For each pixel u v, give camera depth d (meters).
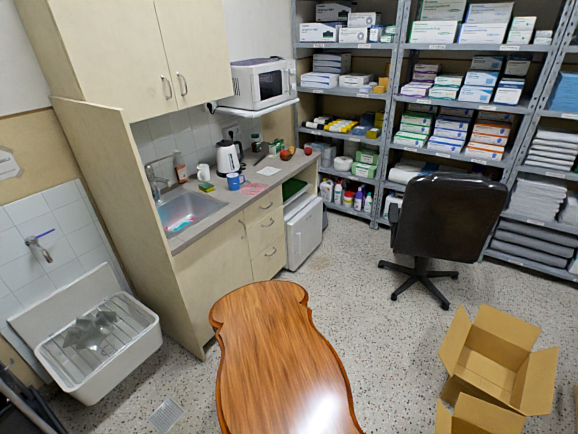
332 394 1.011
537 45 1.743
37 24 1.118
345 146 3.057
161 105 1.461
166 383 1.779
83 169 1.495
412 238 1.883
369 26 2.342
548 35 1.830
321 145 3.055
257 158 2.331
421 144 2.405
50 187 1.432
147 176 1.699
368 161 2.853
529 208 2.193
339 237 2.932
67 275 1.604
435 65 2.336
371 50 2.707
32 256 1.443
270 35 2.372
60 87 1.255
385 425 1.558
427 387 1.713
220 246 1.735
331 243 2.858
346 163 2.914
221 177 2.064
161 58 1.393
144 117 1.407
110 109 1.067
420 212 1.738
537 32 1.851
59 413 1.652
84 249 1.640
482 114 2.317
